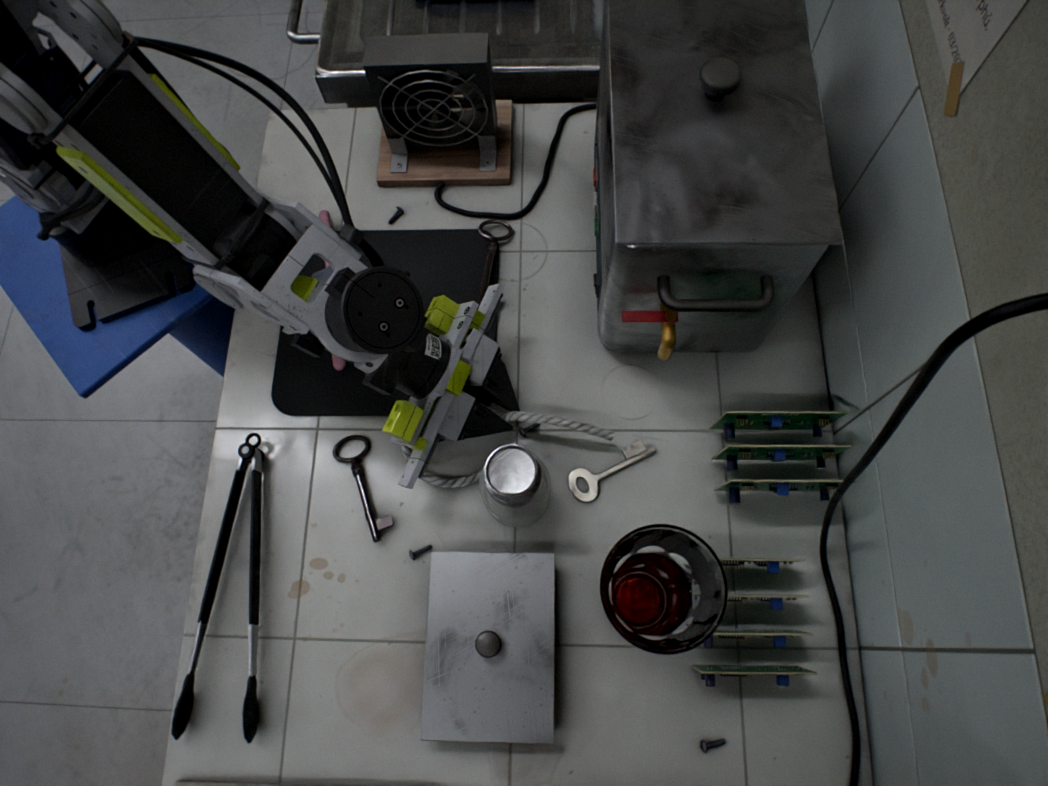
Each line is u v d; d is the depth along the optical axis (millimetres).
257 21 1957
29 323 730
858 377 632
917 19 523
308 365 728
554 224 772
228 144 1821
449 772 602
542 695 591
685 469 678
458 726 586
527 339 729
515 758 603
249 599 634
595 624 636
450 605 619
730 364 710
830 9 688
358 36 857
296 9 901
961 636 464
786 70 554
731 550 651
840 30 665
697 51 564
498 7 859
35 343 1659
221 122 1846
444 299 643
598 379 711
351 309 487
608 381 710
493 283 748
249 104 1861
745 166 526
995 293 433
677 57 563
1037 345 394
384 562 663
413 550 665
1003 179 423
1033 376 397
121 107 429
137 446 1562
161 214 468
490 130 759
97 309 720
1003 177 423
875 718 589
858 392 632
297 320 514
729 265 535
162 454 1553
